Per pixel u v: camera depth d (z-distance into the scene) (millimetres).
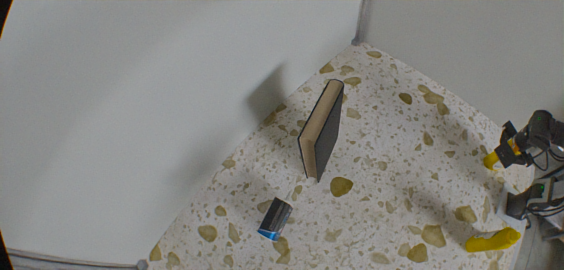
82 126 160
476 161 667
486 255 503
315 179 594
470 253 508
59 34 79
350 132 678
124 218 293
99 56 152
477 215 570
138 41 205
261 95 592
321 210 552
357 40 876
